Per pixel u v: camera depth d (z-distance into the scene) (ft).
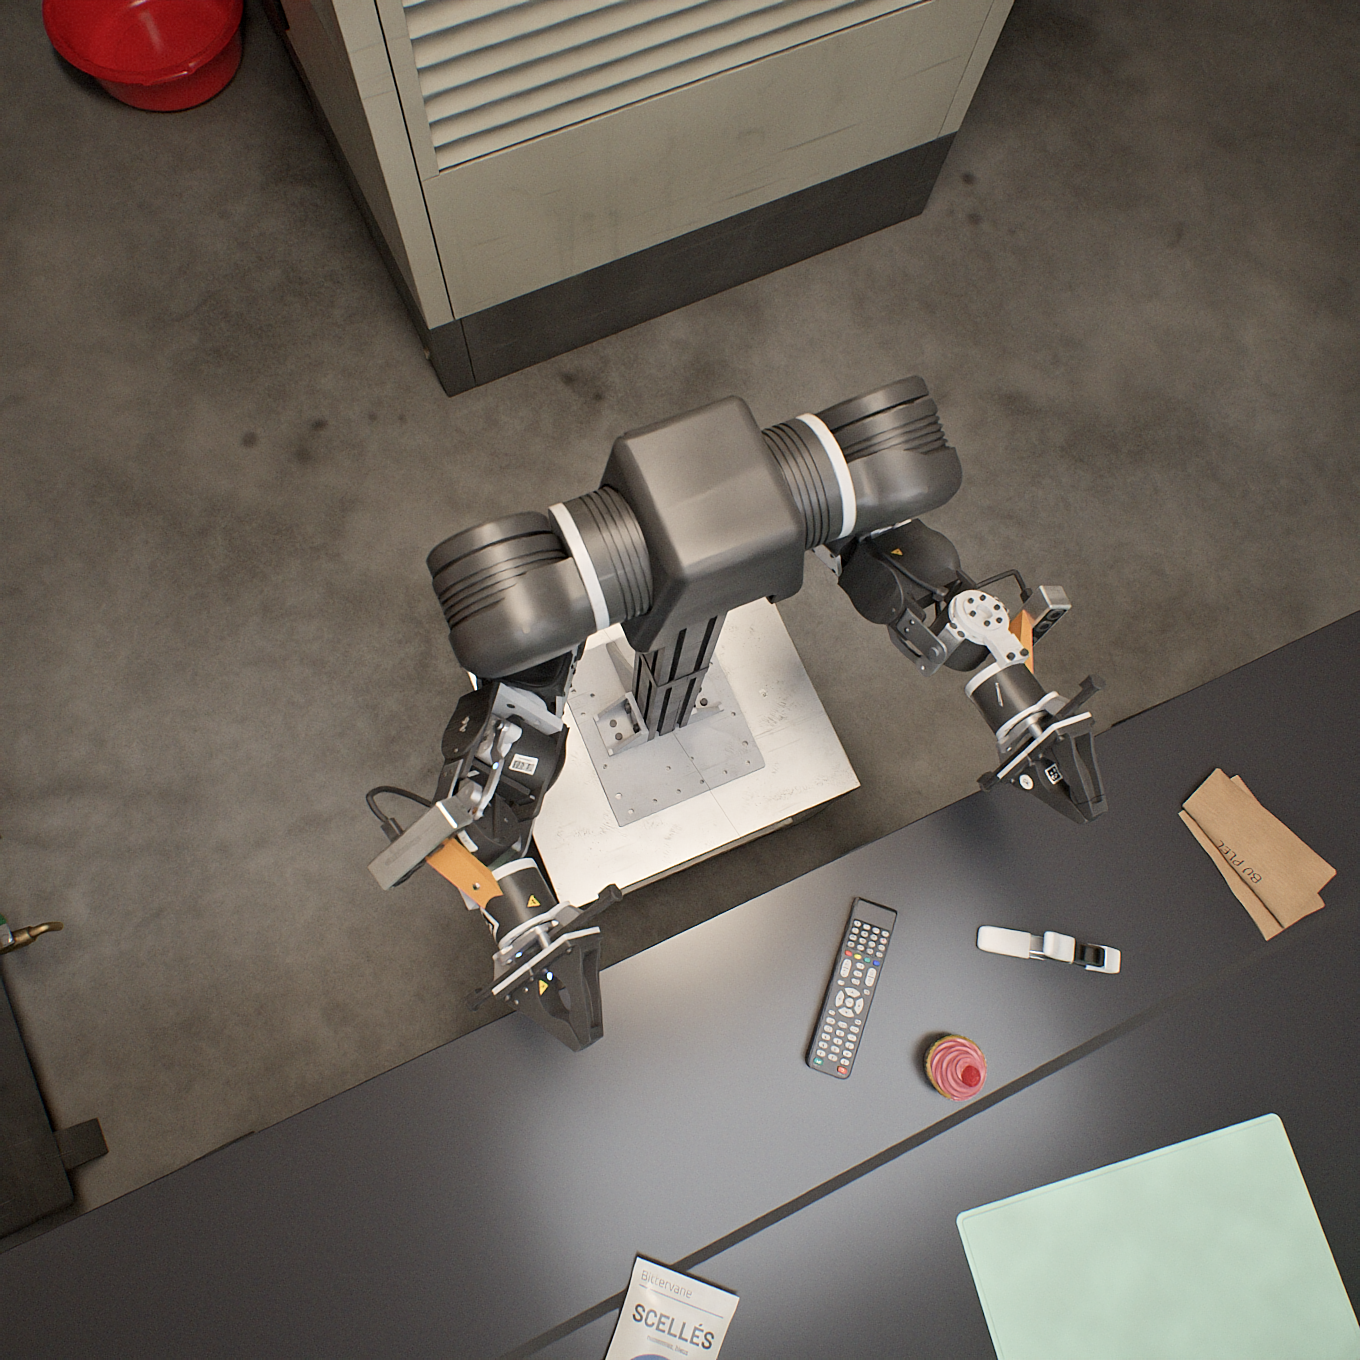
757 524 2.314
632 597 2.431
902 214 7.267
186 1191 3.441
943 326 7.169
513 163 5.125
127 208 7.011
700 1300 3.413
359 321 6.907
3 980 5.759
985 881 3.860
